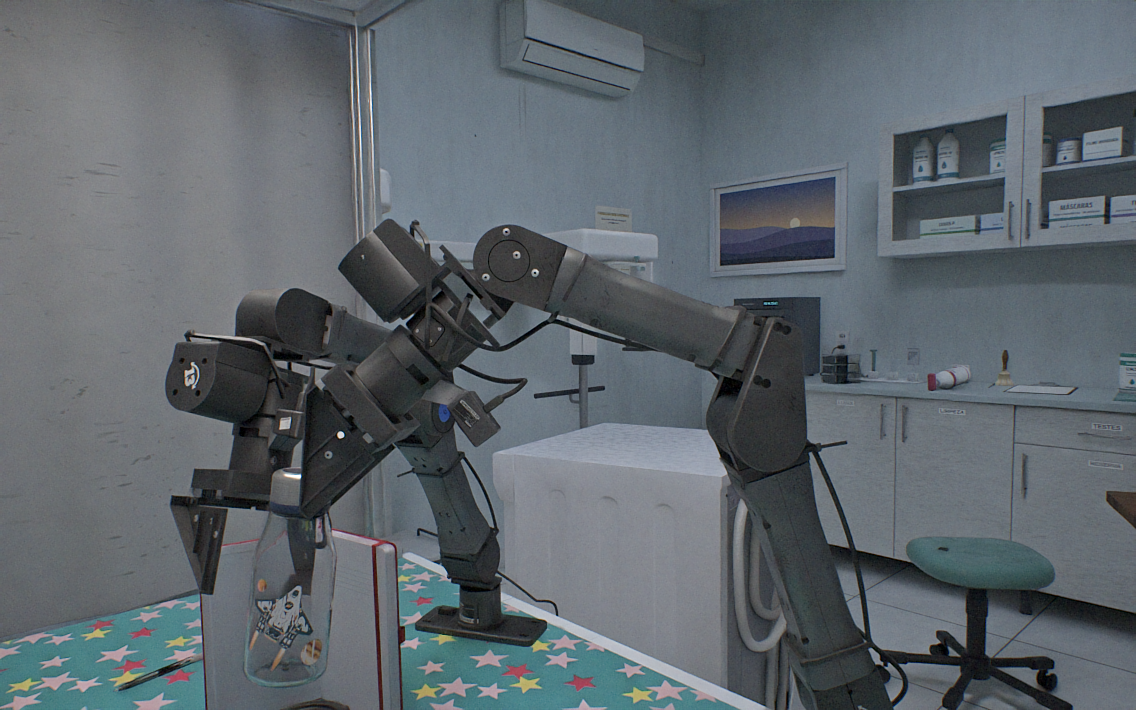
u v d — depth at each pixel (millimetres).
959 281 3604
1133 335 3125
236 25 1293
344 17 1362
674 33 4418
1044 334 3359
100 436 1177
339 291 1430
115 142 1174
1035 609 3083
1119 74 3103
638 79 3982
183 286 1267
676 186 4494
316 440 609
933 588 3331
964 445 3124
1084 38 3182
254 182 1326
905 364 3815
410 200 3267
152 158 1218
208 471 688
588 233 2850
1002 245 3192
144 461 1225
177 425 1268
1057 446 2880
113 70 1169
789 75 4179
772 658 1991
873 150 3865
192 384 653
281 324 724
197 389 649
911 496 3297
